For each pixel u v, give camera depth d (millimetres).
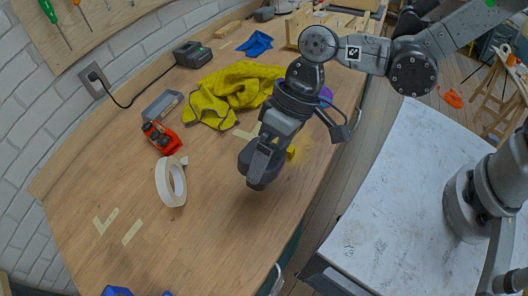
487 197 170
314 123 468
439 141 338
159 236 362
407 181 307
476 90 1347
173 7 682
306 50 192
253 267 308
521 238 161
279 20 898
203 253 333
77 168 518
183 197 389
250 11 992
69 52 424
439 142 336
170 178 440
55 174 495
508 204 140
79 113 552
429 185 292
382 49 158
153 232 368
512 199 133
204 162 451
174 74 719
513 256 153
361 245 266
